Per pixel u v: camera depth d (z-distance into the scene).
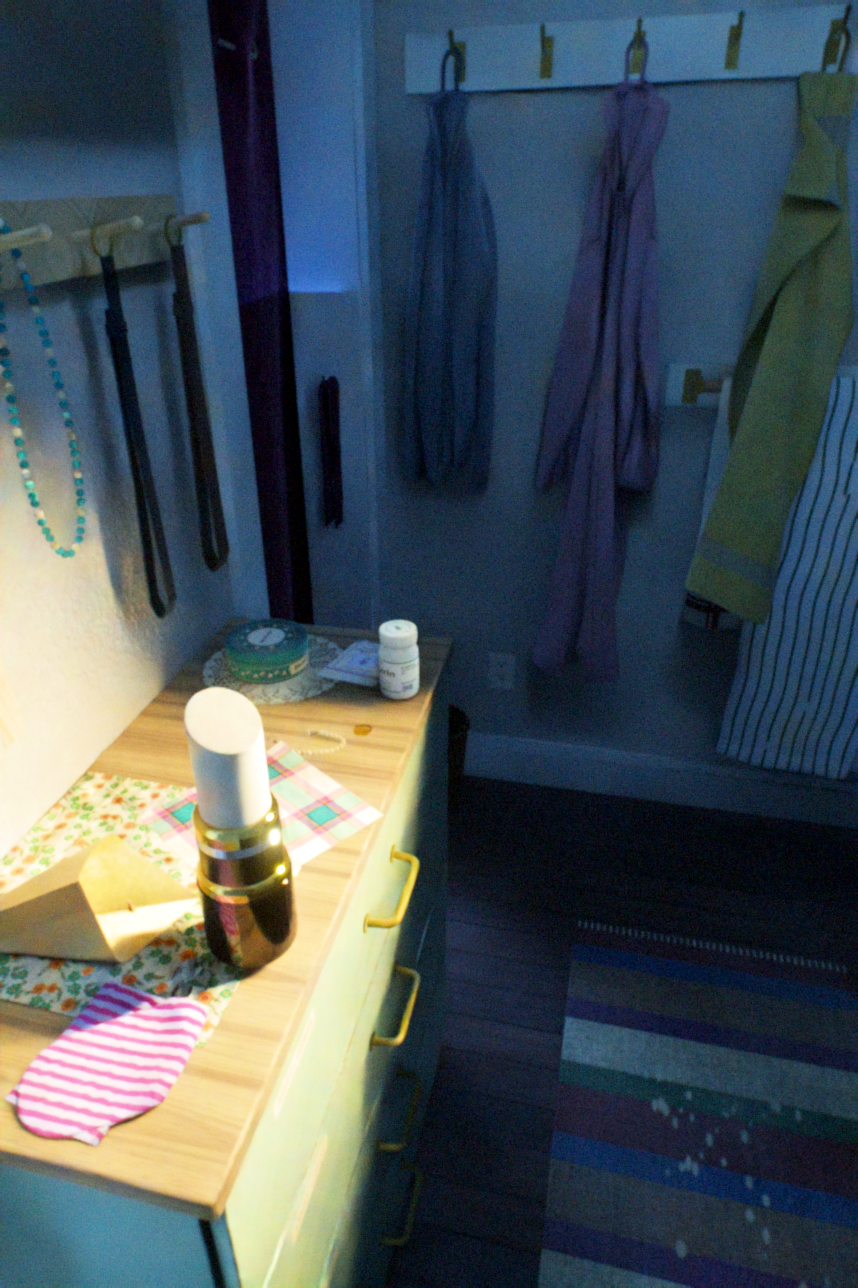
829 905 2.018
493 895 2.067
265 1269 0.701
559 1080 1.636
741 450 1.676
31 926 0.739
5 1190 0.655
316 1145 0.815
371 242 1.765
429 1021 1.433
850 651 1.897
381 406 1.964
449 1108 1.597
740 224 1.694
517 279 1.842
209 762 0.634
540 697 2.320
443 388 1.824
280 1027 0.683
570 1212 1.427
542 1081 1.640
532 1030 1.739
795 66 1.543
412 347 1.821
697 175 1.673
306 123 1.666
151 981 0.724
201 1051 0.666
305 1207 0.798
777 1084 1.618
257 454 1.805
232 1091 0.636
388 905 1.019
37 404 0.848
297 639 1.162
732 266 1.731
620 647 2.191
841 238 1.549
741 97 1.599
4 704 0.761
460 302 1.745
